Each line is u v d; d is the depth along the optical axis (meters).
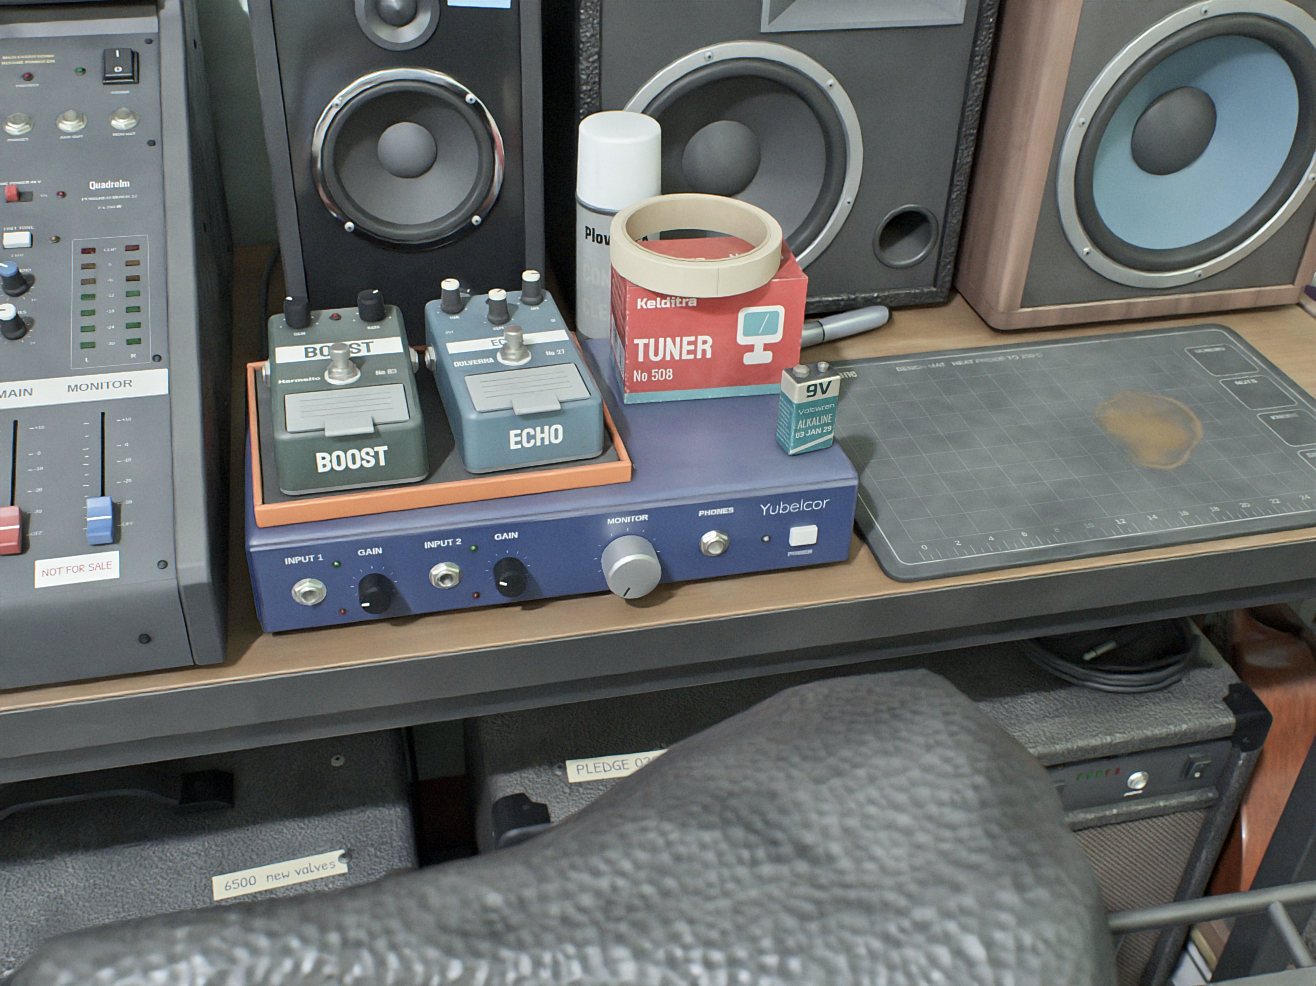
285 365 0.703
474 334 0.735
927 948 0.341
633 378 0.760
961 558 0.761
